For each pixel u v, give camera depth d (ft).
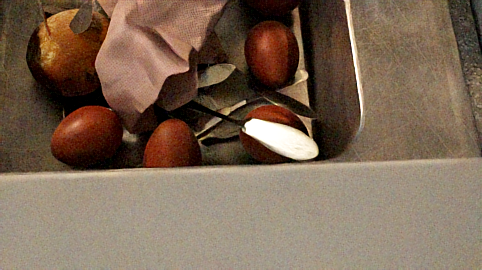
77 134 2.889
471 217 1.514
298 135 2.844
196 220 1.492
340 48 2.797
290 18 3.365
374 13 2.699
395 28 2.677
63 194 1.504
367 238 1.489
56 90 3.061
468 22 2.709
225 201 1.510
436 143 2.500
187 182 1.524
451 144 2.501
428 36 2.668
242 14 3.364
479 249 1.487
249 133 2.907
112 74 2.926
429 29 2.681
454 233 1.499
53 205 1.494
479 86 2.603
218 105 3.178
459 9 2.731
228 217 1.497
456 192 1.535
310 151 2.808
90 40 3.018
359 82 2.590
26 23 3.310
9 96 3.162
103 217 1.488
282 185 1.528
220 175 1.532
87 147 2.898
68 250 1.458
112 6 3.283
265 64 3.080
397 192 1.530
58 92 3.069
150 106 2.917
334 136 2.886
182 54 2.854
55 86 3.041
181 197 1.510
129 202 1.502
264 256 1.468
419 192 1.532
